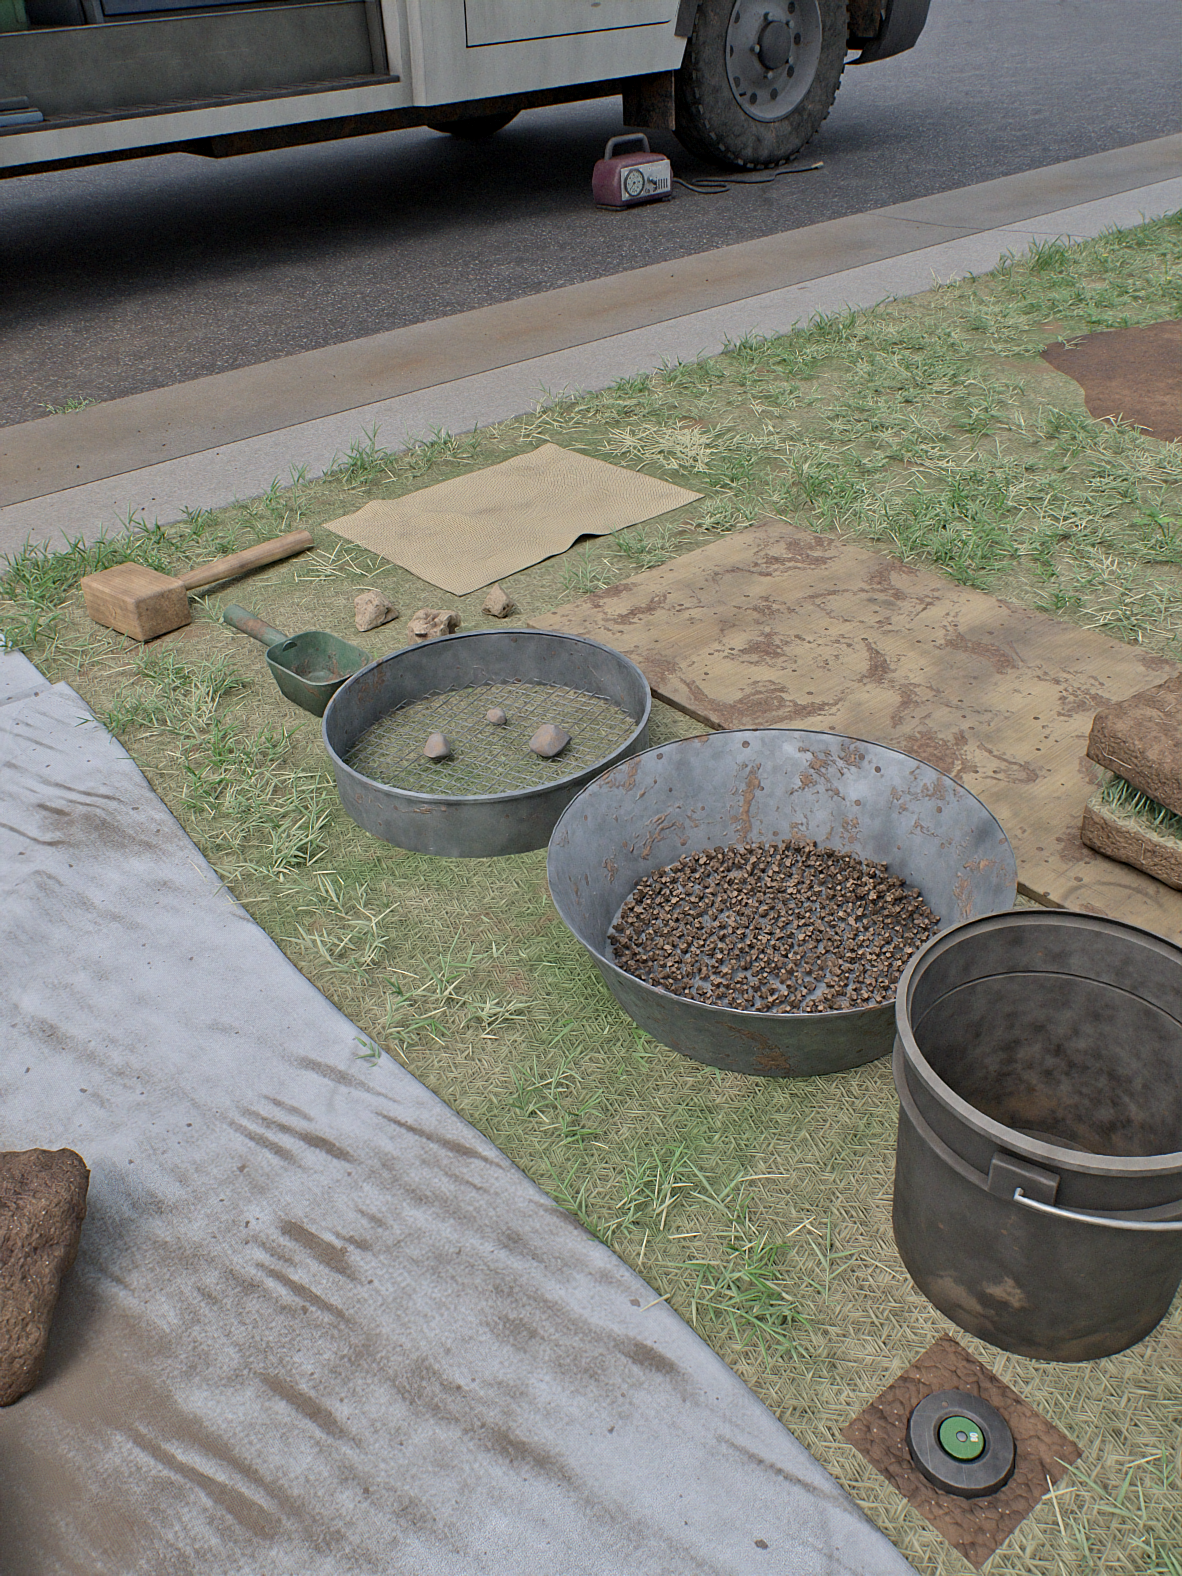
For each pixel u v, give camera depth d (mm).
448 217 3671
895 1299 739
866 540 1625
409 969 1000
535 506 1783
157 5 2846
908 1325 725
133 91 2887
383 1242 787
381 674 1300
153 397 2348
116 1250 793
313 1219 803
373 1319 740
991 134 4348
